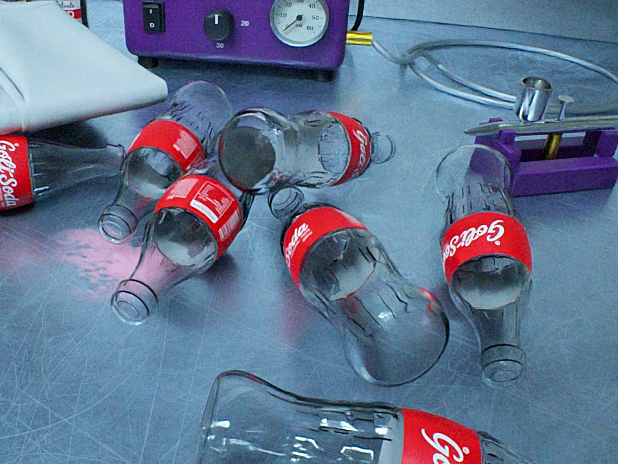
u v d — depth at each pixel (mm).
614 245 419
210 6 593
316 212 366
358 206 453
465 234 353
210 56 623
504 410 307
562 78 660
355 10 801
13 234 420
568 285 385
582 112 585
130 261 398
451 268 353
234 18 596
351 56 689
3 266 393
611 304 370
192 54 625
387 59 620
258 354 338
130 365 330
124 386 319
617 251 414
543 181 461
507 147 446
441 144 530
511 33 775
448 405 310
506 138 446
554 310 366
